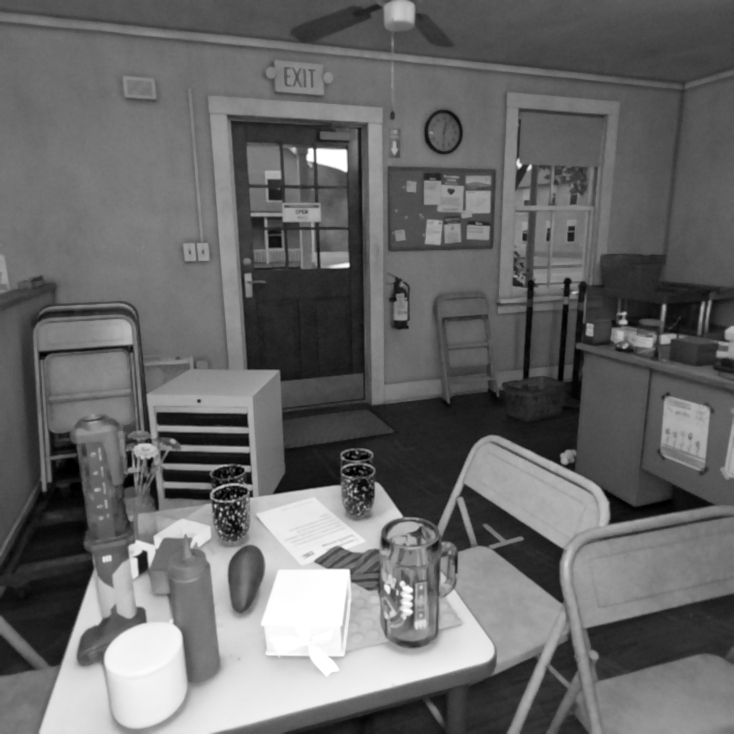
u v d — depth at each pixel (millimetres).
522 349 4630
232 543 1031
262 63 3475
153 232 3470
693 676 1084
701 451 2221
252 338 3929
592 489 1172
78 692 702
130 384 2693
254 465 2532
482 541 2341
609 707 1016
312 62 3575
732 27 3354
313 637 729
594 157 4462
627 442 2583
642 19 3208
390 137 3855
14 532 2222
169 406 2514
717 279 4477
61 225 3290
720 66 4144
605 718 993
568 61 3973
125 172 3345
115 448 705
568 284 4362
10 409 2354
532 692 1127
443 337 4188
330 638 726
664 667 1107
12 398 2394
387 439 3530
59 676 728
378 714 1502
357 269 4086
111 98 3238
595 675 1256
